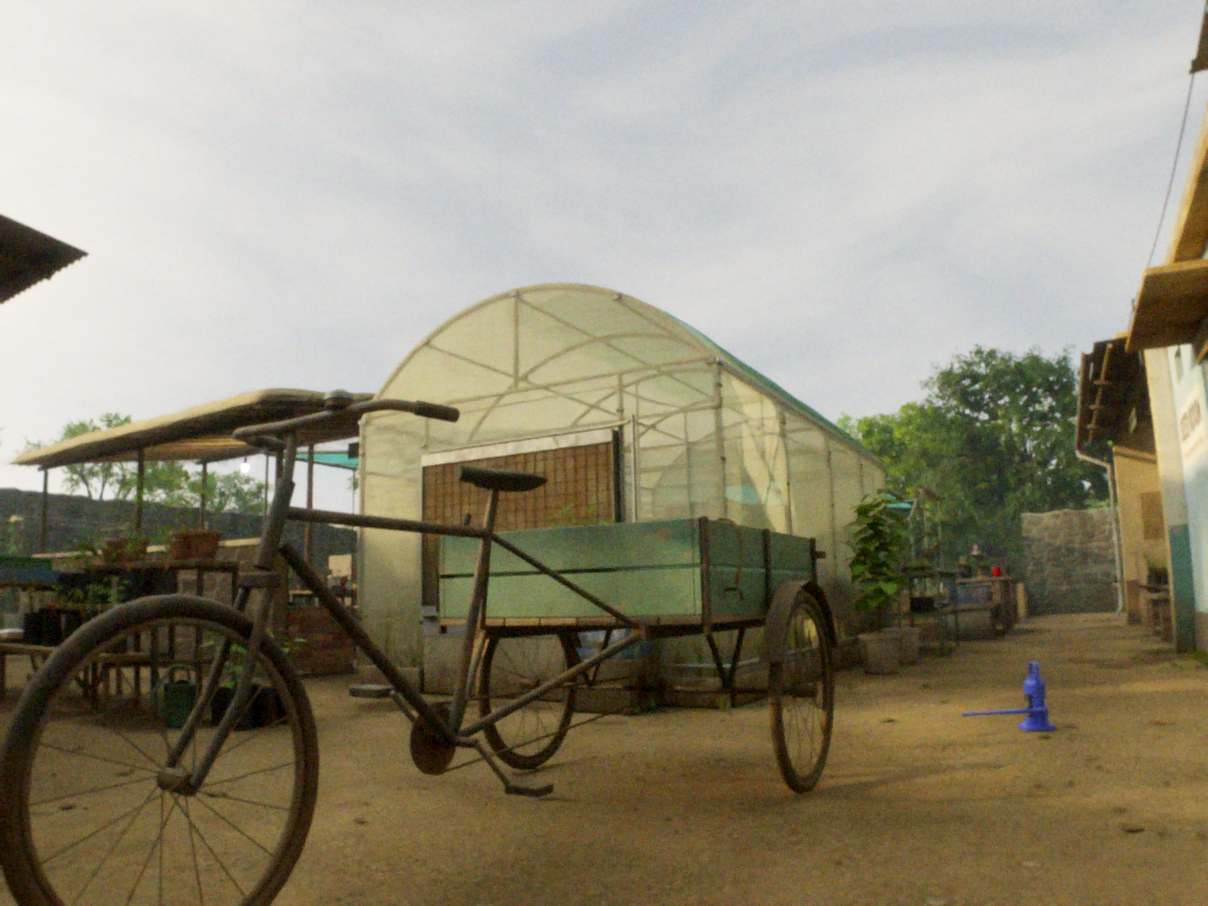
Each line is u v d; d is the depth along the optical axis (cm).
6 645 459.8
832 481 731.6
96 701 455.6
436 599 264.8
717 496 500.6
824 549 689.9
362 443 656.6
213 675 146.1
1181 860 161.7
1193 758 256.3
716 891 171.9
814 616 278.1
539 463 563.0
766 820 228.9
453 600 261.2
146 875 174.1
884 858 186.3
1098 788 232.5
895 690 527.5
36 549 1374.3
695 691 282.1
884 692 519.8
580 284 568.3
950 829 206.1
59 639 461.2
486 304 608.3
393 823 231.9
